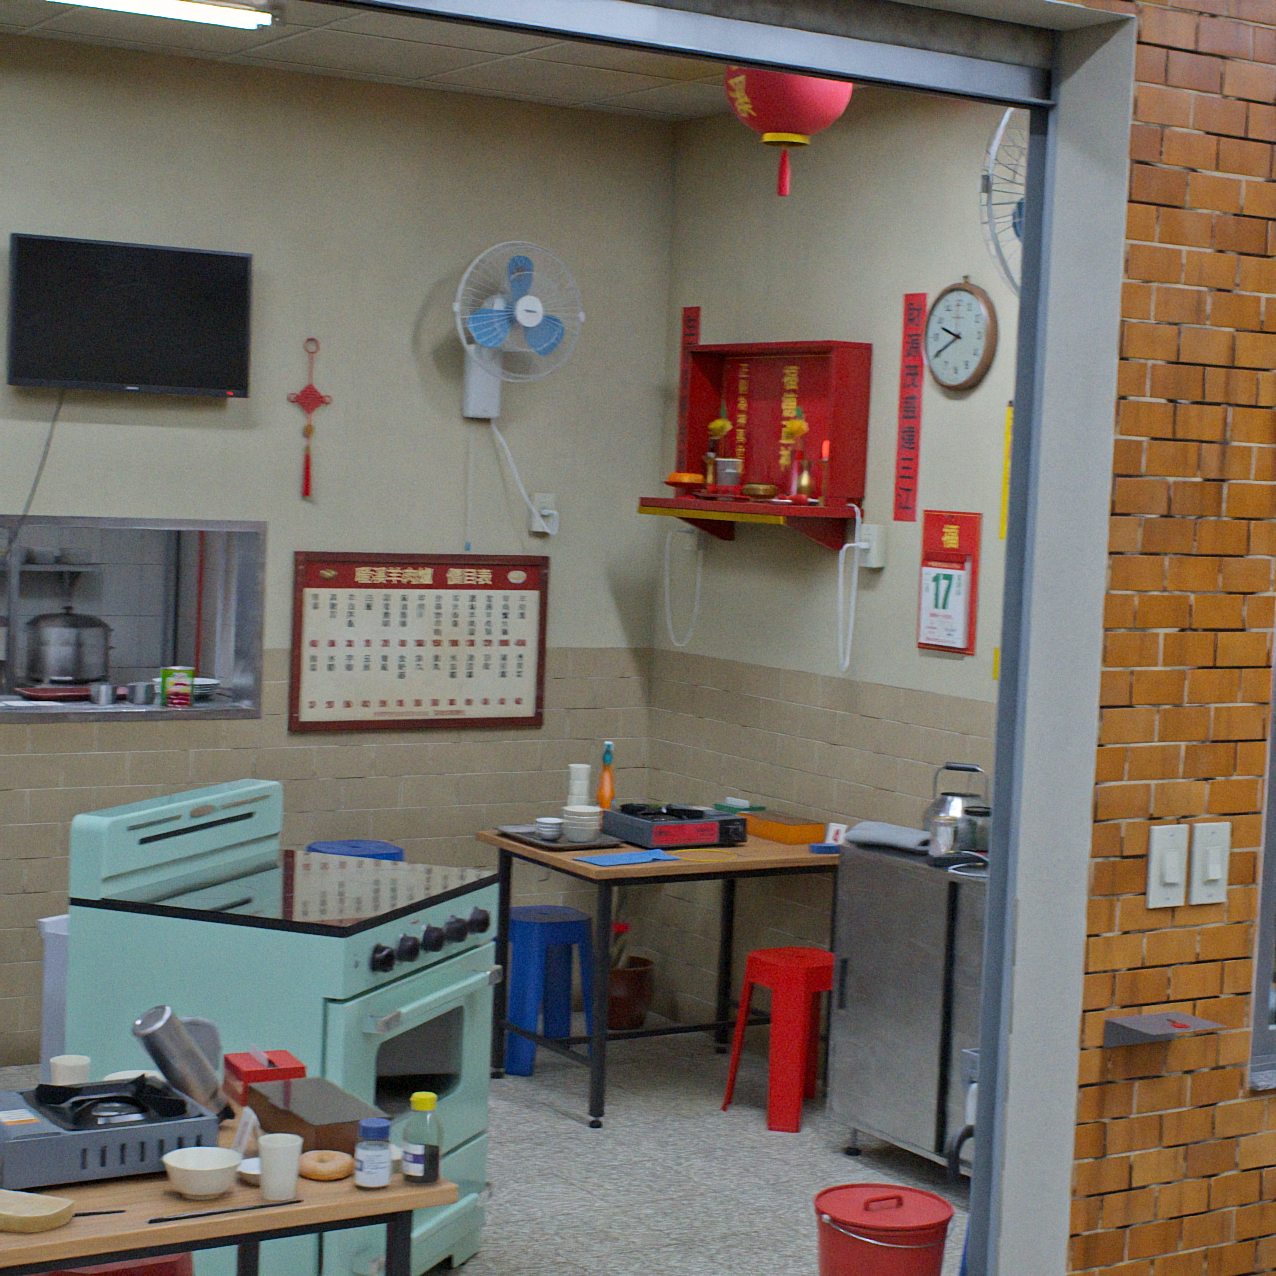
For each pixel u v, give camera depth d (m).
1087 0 3.295
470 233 7.677
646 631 8.150
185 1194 3.545
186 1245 3.497
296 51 6.961
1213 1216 3.619
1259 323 3.517
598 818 6.969
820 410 7.331
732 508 7.224
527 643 7.895
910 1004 6.263
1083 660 3.434
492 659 7.831
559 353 7.884
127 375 7.017
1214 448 3.490
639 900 8.224
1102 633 3.405
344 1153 3.725
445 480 7.702
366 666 7.595
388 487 7.598
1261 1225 3.677
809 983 6.776
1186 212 3.424
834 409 7.070
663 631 8.112
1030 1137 3.531
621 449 8.039
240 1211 3.506
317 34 6.662
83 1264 3.416
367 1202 3.594
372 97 7.460
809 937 7.402
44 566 11.219
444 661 7.739
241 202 7.262
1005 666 3.594
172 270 7.063
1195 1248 3.606
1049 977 3.495
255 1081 4.070
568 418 7.922
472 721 7.797
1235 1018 3.609
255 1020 4.910
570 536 7.962
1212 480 3.495
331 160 7.405
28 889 7.088
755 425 7.627
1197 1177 3.596
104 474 7.107
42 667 10.961
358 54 6.967
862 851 6.421
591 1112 6.715
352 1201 3.581
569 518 7.955
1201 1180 3.600
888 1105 6.342
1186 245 3.429
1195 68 3.410
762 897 7.617
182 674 7.307
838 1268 5.082
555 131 7.809
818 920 7.362
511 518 7.840
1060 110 3.474
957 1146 3.724
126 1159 3.612
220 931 4.928
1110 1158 3.497
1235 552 3.530
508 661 7.863
